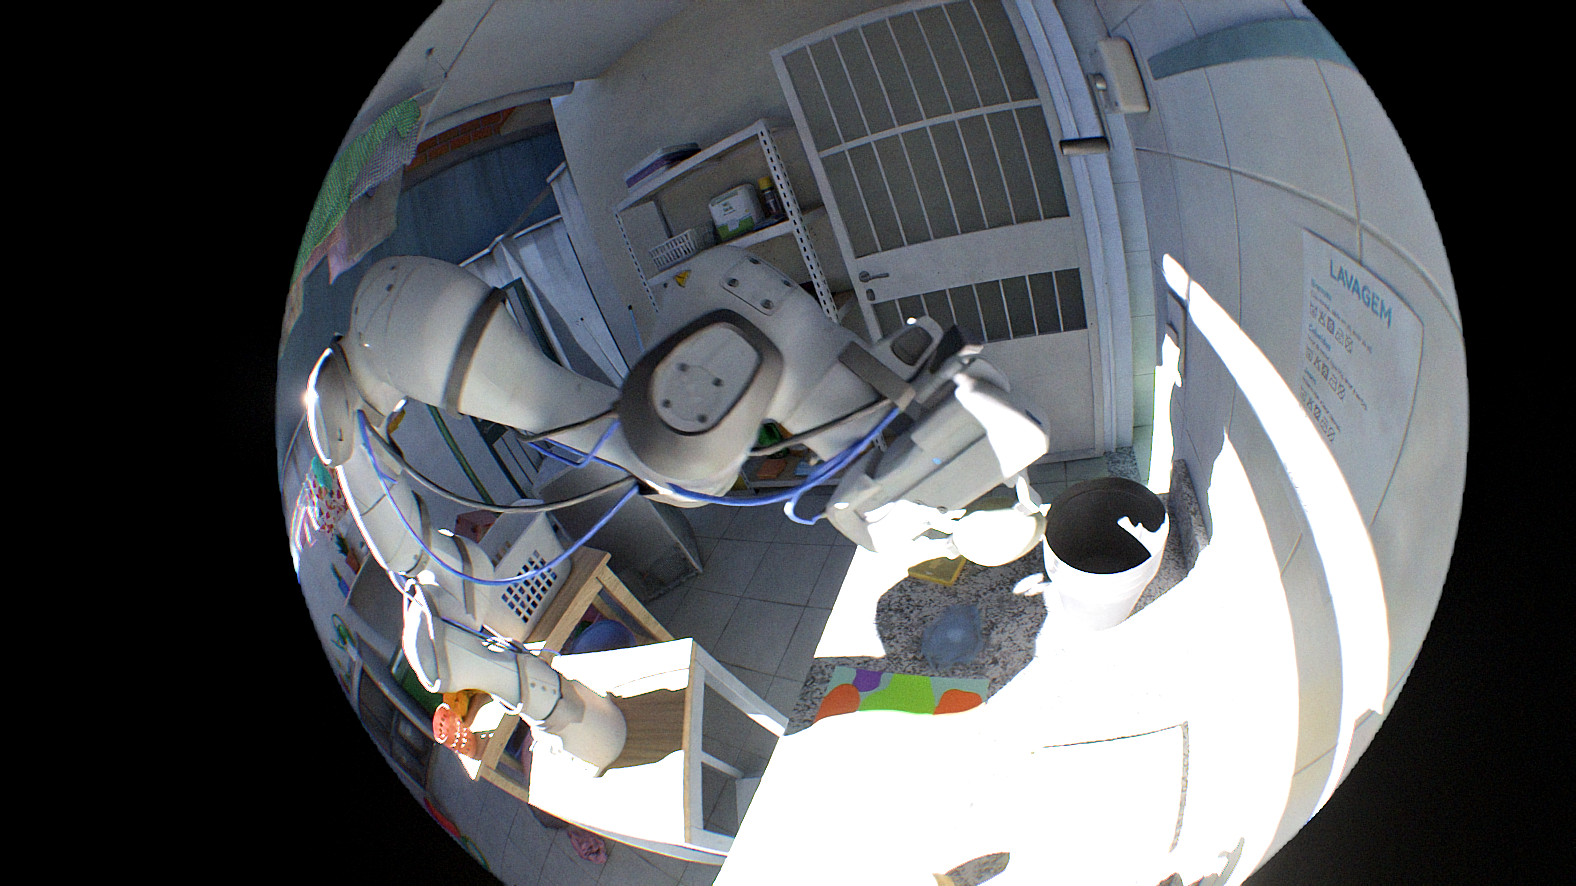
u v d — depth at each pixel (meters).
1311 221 0.150
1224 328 0.368
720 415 0.249
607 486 0.352
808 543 2.104
